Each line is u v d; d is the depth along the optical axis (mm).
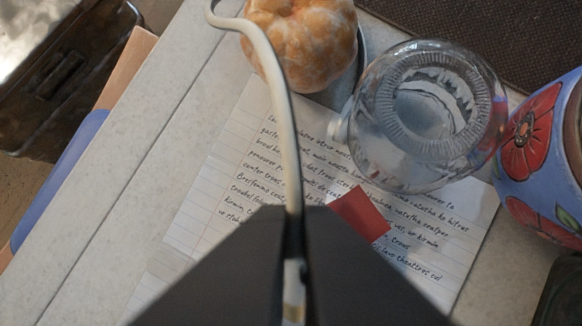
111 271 272
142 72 291
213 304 56
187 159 279
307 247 100
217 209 272
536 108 191
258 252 78
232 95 284
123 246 274
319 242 85
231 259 74
